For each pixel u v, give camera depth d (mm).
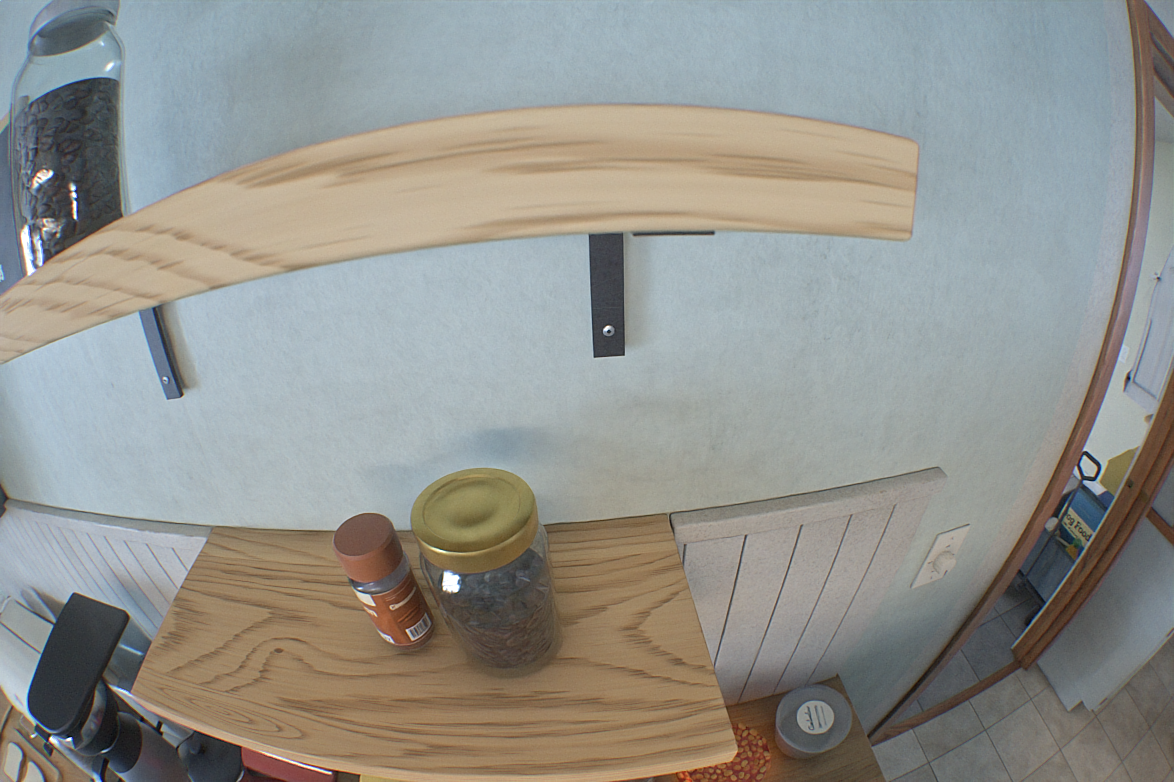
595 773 224
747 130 80
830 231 92
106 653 276
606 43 250
